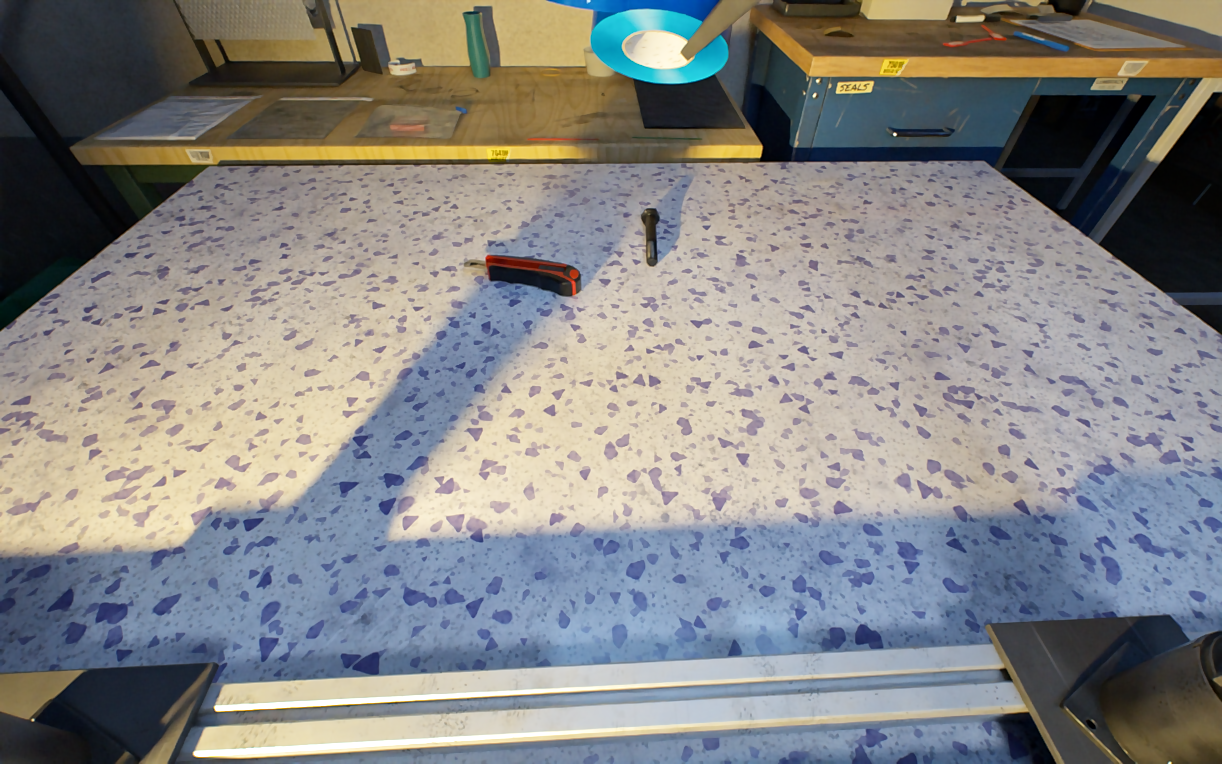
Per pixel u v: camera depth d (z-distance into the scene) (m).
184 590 0.419
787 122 1.307
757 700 0.334
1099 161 3.098
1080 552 0.454
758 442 0.537
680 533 0.462
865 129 1.146
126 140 1.043
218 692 0.333
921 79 1.079
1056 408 0.577
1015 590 0.429
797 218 0.886
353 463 0.511
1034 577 0.437
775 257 0.795
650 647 0.394
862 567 0.442
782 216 0.890
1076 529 0.470
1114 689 0.319
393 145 1.044
